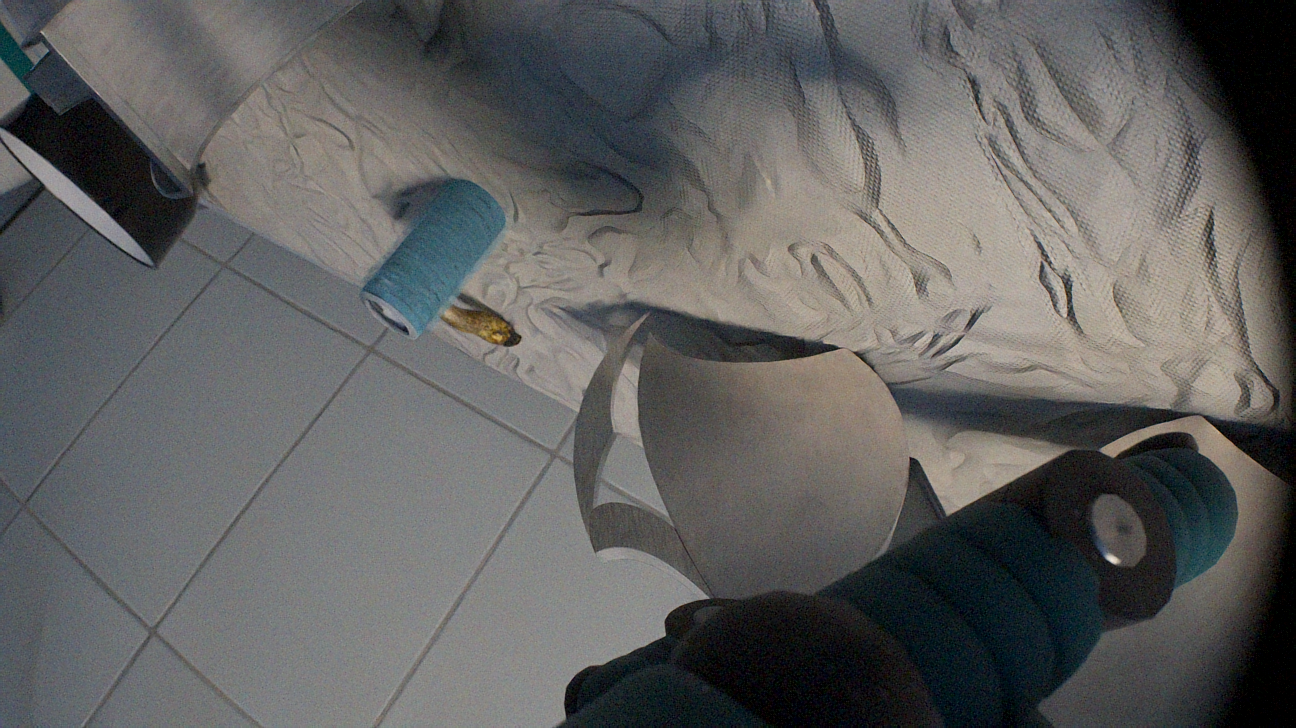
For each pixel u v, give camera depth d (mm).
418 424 556
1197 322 126
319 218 383
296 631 495
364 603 499
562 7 160
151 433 576
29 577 529
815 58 134
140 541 535
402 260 243
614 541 210
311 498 538
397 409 564
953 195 142
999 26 106
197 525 536
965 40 112
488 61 193
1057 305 148
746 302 222
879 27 120
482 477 532
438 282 246
